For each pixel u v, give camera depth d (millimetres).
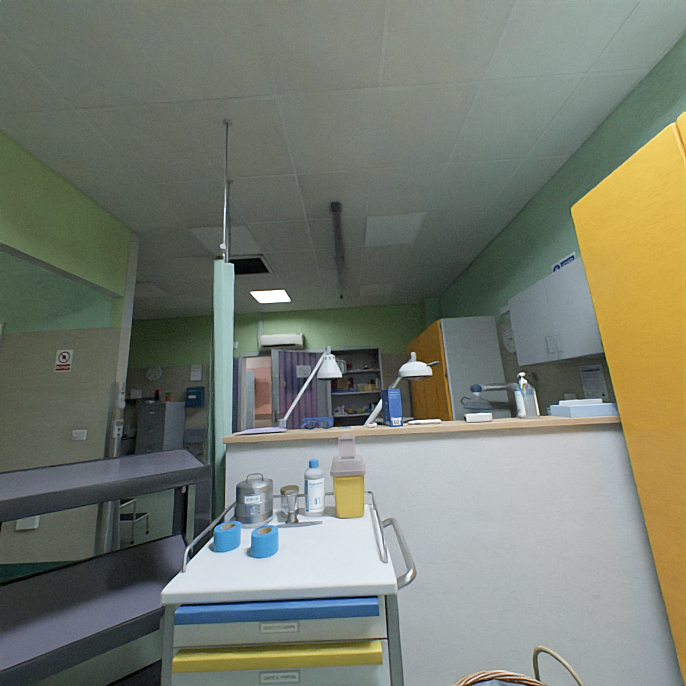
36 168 1989
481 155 2187
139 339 5770
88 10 1272
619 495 1219
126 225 2792
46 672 714
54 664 723
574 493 1225
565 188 2311
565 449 1260
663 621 1127
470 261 4000
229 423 1525
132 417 5467
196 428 5317
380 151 2100
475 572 1177
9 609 905
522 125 1953
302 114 1793
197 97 1659
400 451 1276
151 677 1168
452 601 1159
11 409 2537
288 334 5536
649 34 1476
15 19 1288
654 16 1404
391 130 1936
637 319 1089
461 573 1177
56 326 2682
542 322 2218
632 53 1558
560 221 2383
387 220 2926
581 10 1366
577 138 2082
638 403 1104
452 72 1602
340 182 2384
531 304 2335
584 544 1186
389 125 1899
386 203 2680
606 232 1195
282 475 1269
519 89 1715
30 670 700
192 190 2381
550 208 2486
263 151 2045
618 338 1169
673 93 1546
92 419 2502
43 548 2310
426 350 3950
